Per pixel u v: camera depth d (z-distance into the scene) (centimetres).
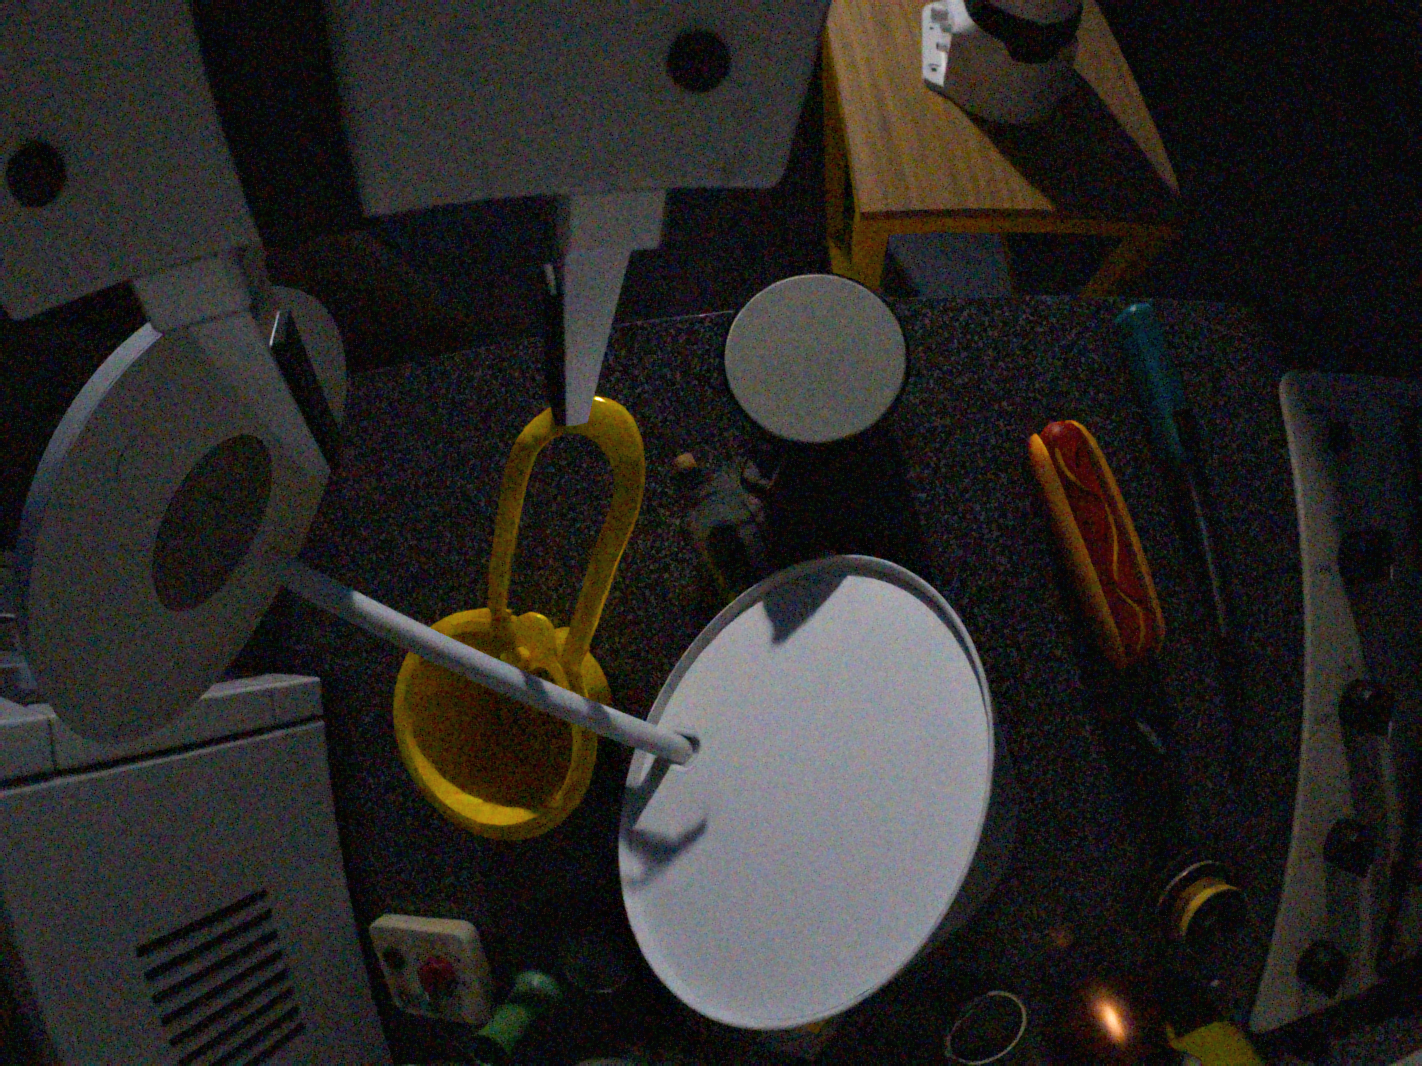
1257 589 30.3
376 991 37.2
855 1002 14.8
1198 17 117.3
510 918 36.0
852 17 57.6
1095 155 52.1
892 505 34.5
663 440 36.8
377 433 40.3
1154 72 119.1
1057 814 31.4
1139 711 31.1
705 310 131.9
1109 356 33.0
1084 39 53.1
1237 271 112.9
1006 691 32.6
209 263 5.3
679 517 36.3
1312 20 109.3
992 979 30.9
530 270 139.9
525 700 26.8
